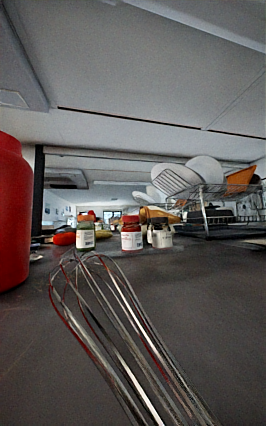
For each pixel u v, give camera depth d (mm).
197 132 572
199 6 216
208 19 231
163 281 133
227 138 625
